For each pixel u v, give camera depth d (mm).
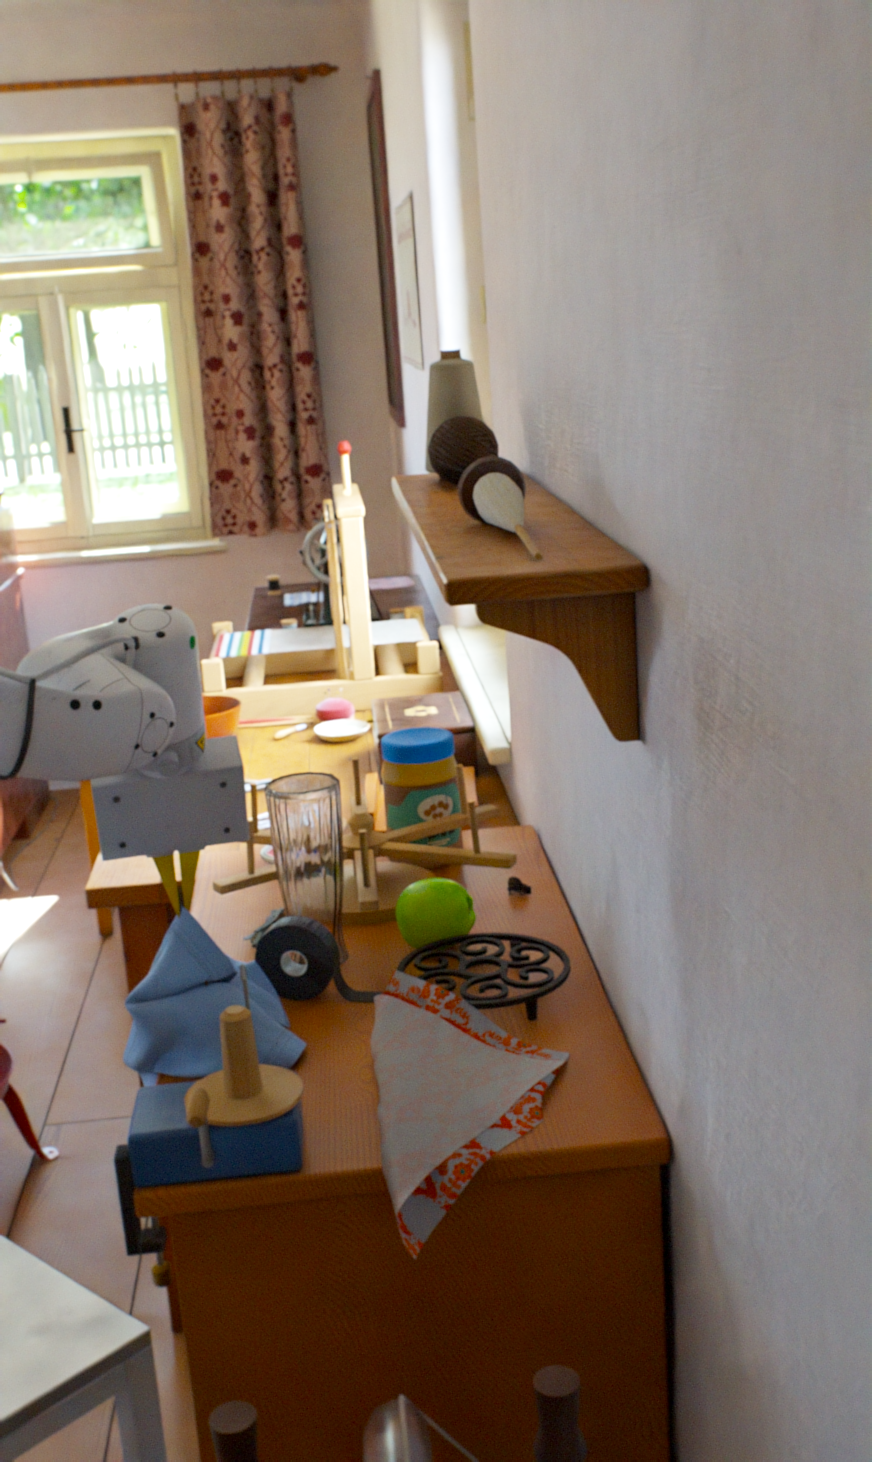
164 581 5183
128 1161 1305
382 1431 758
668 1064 1330
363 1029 1570
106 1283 2566
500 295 2035
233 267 4800
